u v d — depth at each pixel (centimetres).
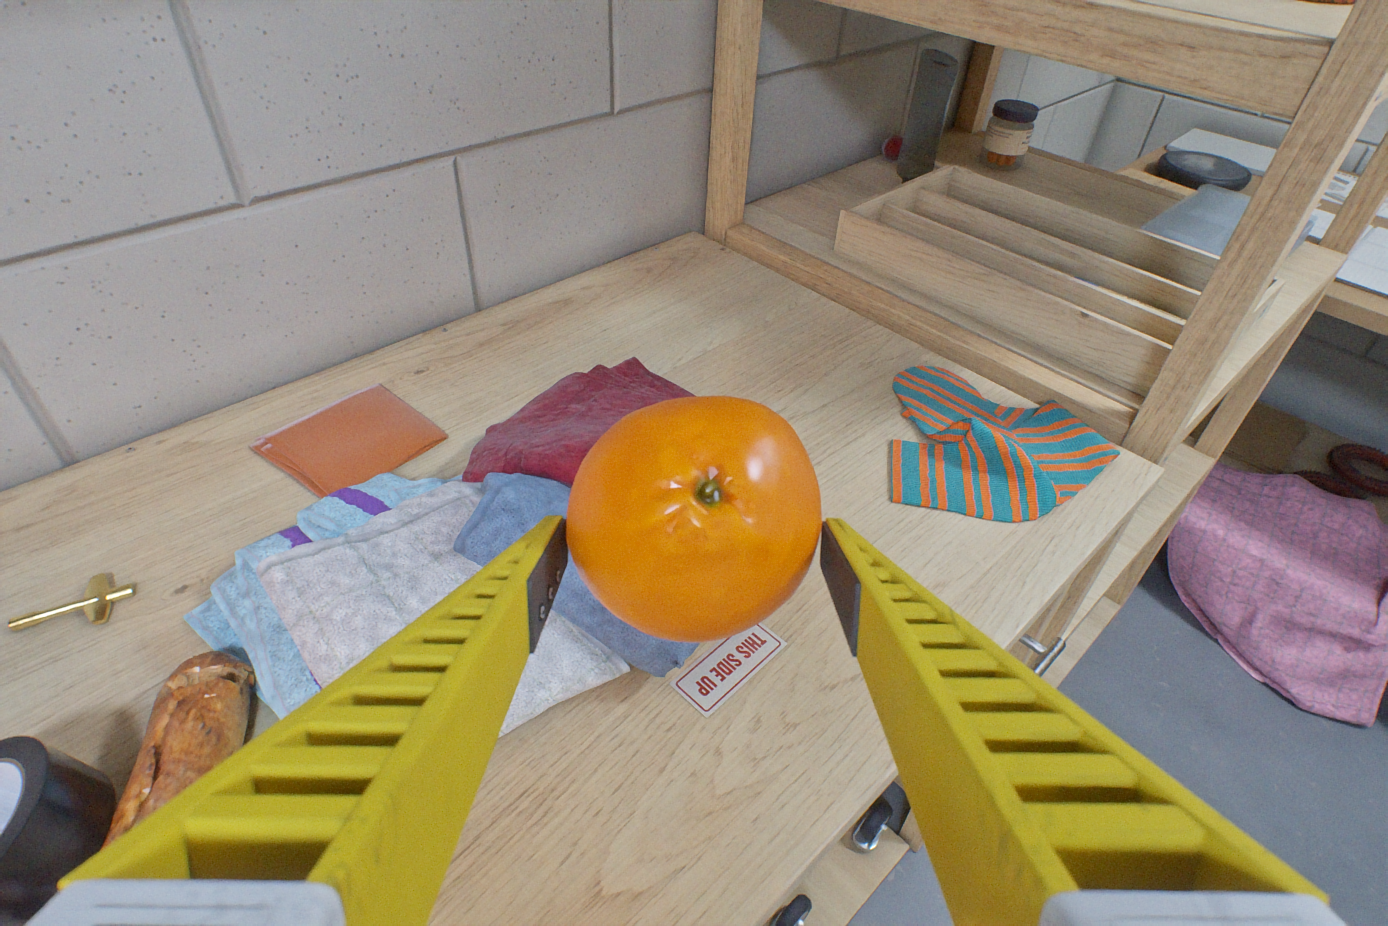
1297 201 59.2
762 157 110.4
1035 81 156.3
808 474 17.4
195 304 68.2
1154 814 8.0
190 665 49.7
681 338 86.8
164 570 59.2
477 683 11.3
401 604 49.7
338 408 73.5
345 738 9.7
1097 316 80.5
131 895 6.8
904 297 94.0
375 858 7.7
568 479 59.4
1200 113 174.9
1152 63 62.6
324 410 73.2
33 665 52.6
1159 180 140.4
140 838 7.5
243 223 67.6
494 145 80.5
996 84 146.0
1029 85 155.3
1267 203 60.6
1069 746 9.6
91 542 61.0
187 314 68.1
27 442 64.5
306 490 66.3
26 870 37.8
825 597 60.0
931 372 83.0
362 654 46.9
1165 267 96.6
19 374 61.7
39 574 58.4
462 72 74.3
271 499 65.3
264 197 67.7
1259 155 161.3
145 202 61.8
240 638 53.4
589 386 74.2
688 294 94.2
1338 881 126.9
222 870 8.0
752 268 99.9
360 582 49.9
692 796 47.9
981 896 8.4
